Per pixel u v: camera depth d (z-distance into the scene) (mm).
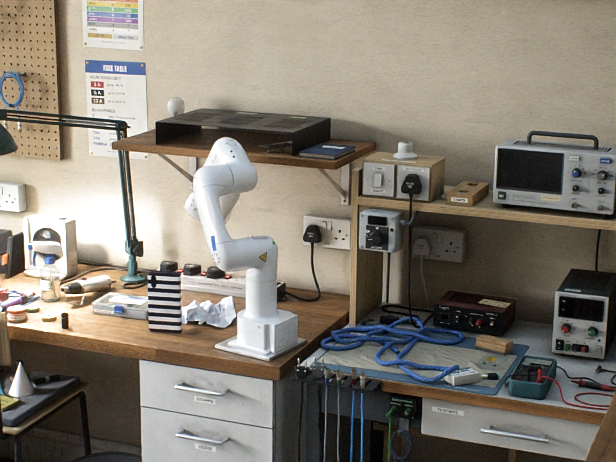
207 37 3613
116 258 3907
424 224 3495
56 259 3777
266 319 3127
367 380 2965
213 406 3148
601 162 3010
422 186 3193
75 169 3888
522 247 3403
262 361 3077
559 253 3368
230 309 3386
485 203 3204
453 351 3155
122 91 3759
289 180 3620
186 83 3673
